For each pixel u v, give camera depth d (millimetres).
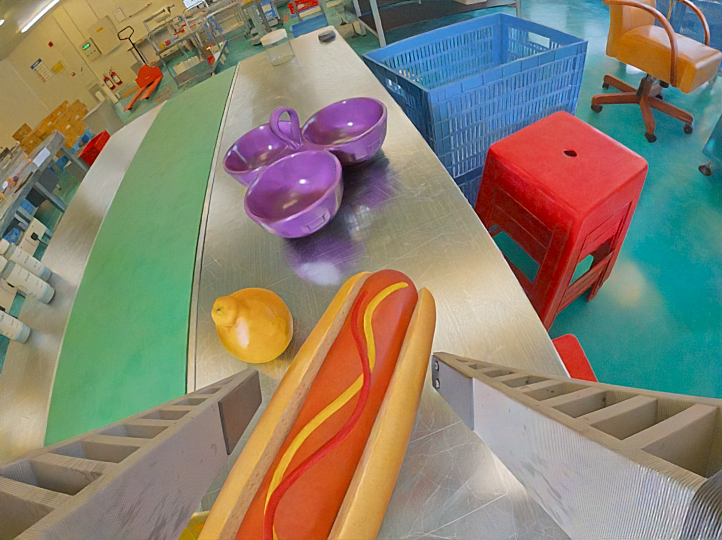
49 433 298
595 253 878
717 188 1038
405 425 89
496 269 287
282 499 70
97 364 342
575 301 987
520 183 618
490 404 67
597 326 920
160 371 312
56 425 303
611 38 1135
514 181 632
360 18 2705
